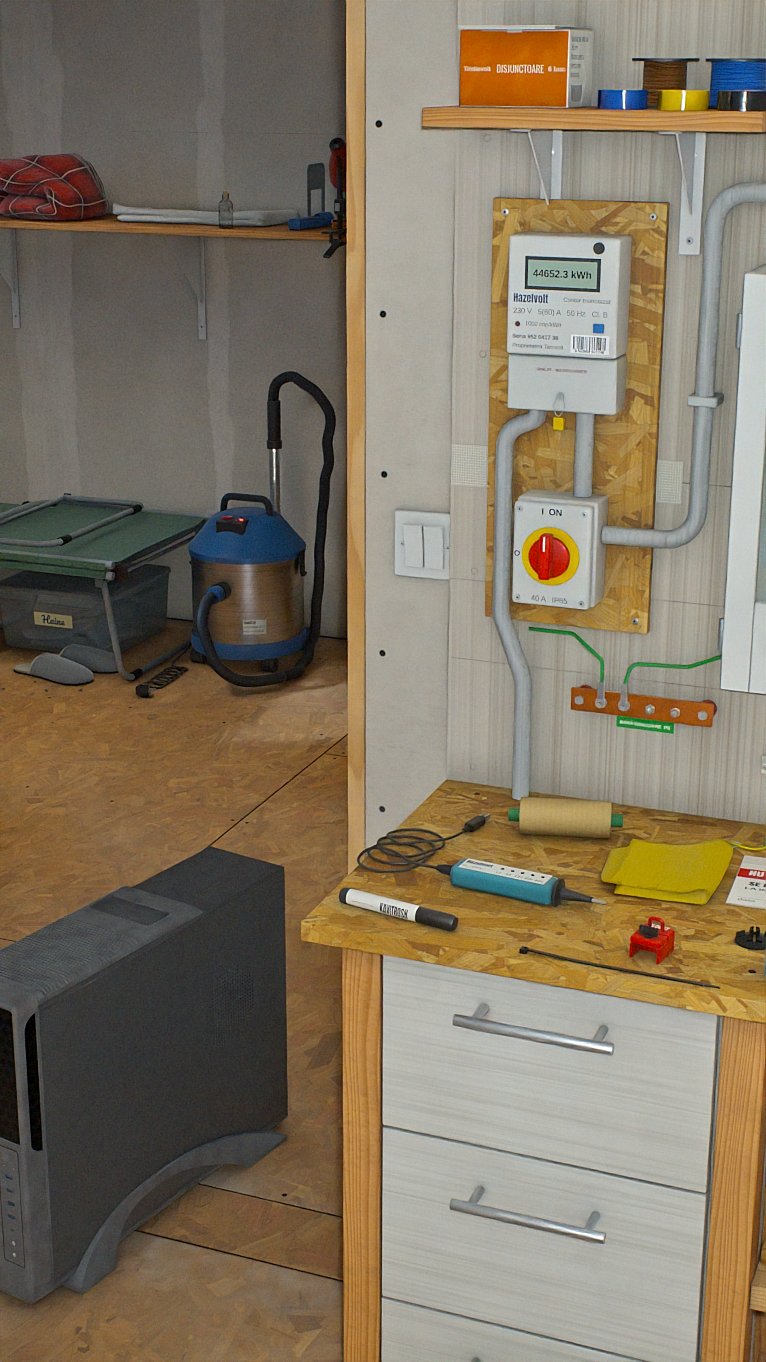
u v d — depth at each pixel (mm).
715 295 2081
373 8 2263
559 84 1991
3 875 4210
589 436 2169
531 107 2010
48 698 5372
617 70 2080
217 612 5551
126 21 5600
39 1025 2636
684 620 2230
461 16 2126
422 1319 2140
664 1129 1956
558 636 2294
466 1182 2065
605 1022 1946
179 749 4980
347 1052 2081
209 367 5820
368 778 2562
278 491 5766
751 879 2107
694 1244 1982
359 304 2373
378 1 2258
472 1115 2038
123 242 5807
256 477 5867
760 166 2053
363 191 2329
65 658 5546
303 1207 3000
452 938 1969
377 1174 2112
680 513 2195
